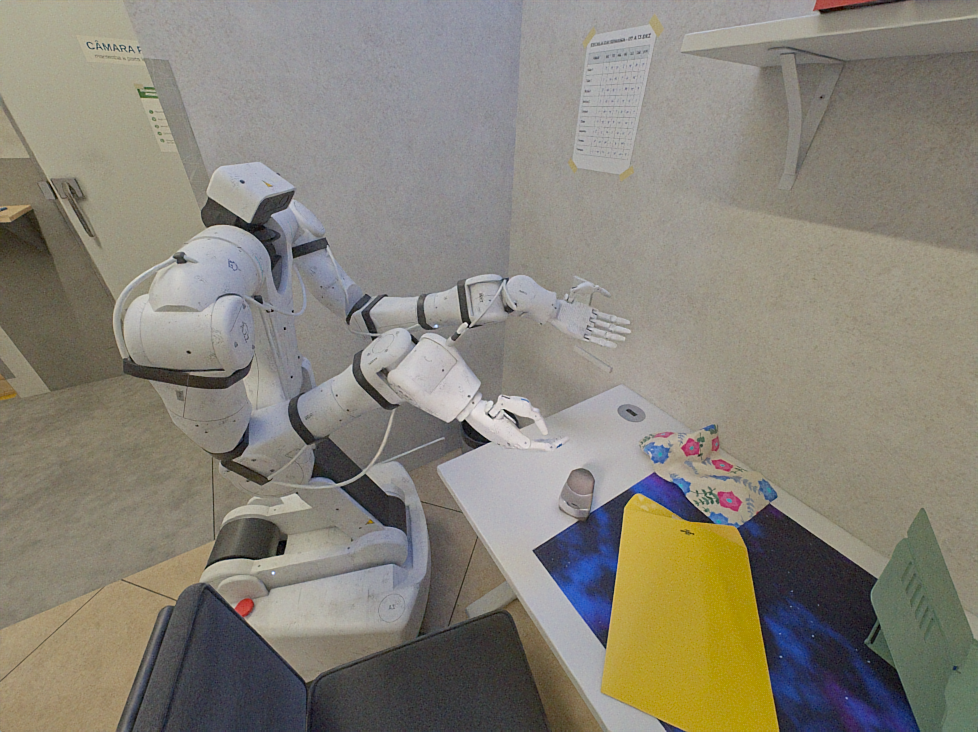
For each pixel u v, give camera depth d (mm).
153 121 1844
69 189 1759
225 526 1027
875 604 493
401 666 772
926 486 649
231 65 843
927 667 523
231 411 534
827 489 778
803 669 566
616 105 939
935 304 583
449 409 544
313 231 821
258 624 902
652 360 1060
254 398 696
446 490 1692
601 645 586
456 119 1156
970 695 544
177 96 820
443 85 1092
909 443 652
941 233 559
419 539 1153
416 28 994
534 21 1085
